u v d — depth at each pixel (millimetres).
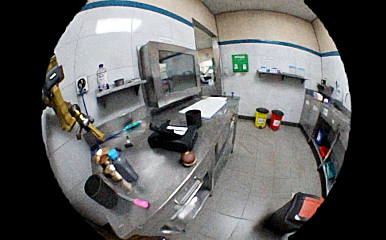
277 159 969
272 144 1280
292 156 877
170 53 877
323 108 505
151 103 687
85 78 257
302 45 732
